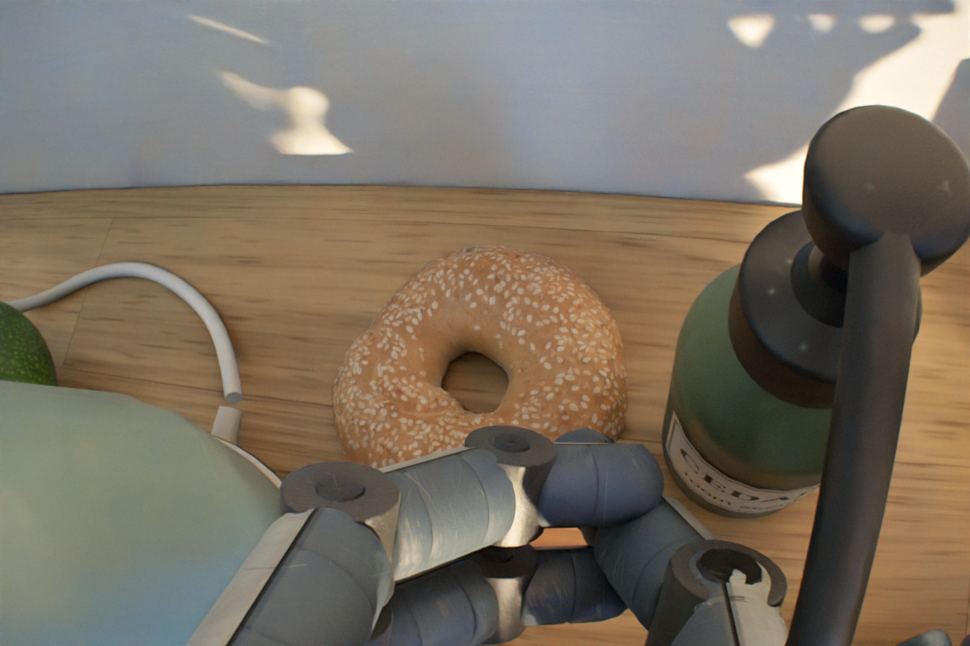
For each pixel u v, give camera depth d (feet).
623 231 0.781
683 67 0.593
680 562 0.363
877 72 0.538
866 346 0.231
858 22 0.492
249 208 0.889
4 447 0.356
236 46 0.647
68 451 0.392
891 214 0.240
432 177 0.842
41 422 0.395
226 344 0.793
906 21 0.475
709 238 0.760
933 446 0.638
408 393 0.675
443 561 0.363
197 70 0.689
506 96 0.676
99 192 0.961
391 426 0.657
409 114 0.727
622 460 0.412
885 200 0.242
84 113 0.784
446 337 0.710
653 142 0.707
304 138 0.796
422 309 0.708
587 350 0.653
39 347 0.754
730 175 0.735
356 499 0.327
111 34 0.636
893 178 0.244
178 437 0.512
